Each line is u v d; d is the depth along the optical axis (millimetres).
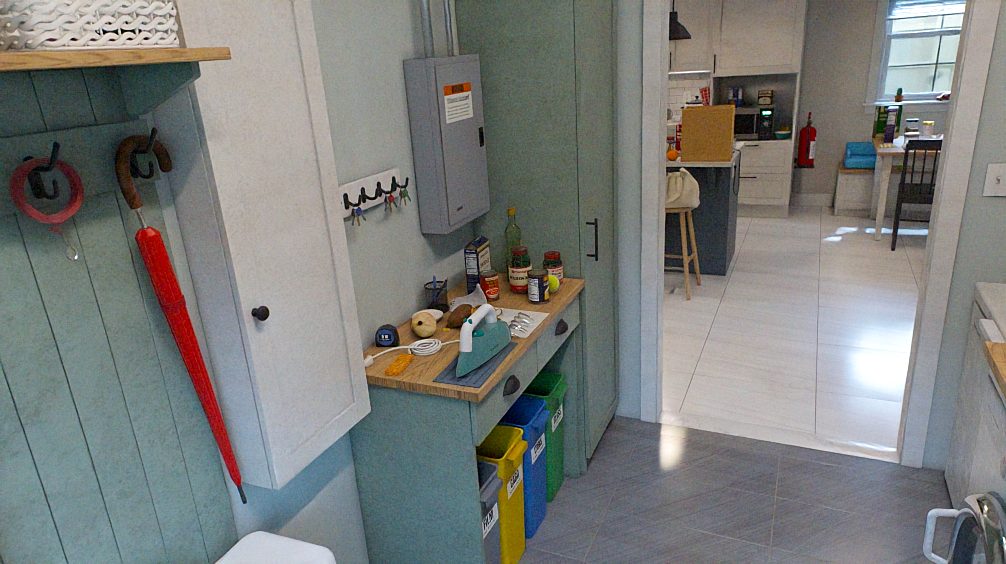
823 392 3451
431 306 2436
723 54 6276
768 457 2962
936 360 2671
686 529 2568
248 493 1723
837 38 6391
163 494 1474
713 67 6339
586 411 2820
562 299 2427
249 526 1737
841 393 3431
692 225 4832
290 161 1586
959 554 1722
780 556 2414
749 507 2663
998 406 1593
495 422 1983
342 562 2118
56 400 1248
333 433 1805
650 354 3166
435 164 2269
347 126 1965
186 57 1135
